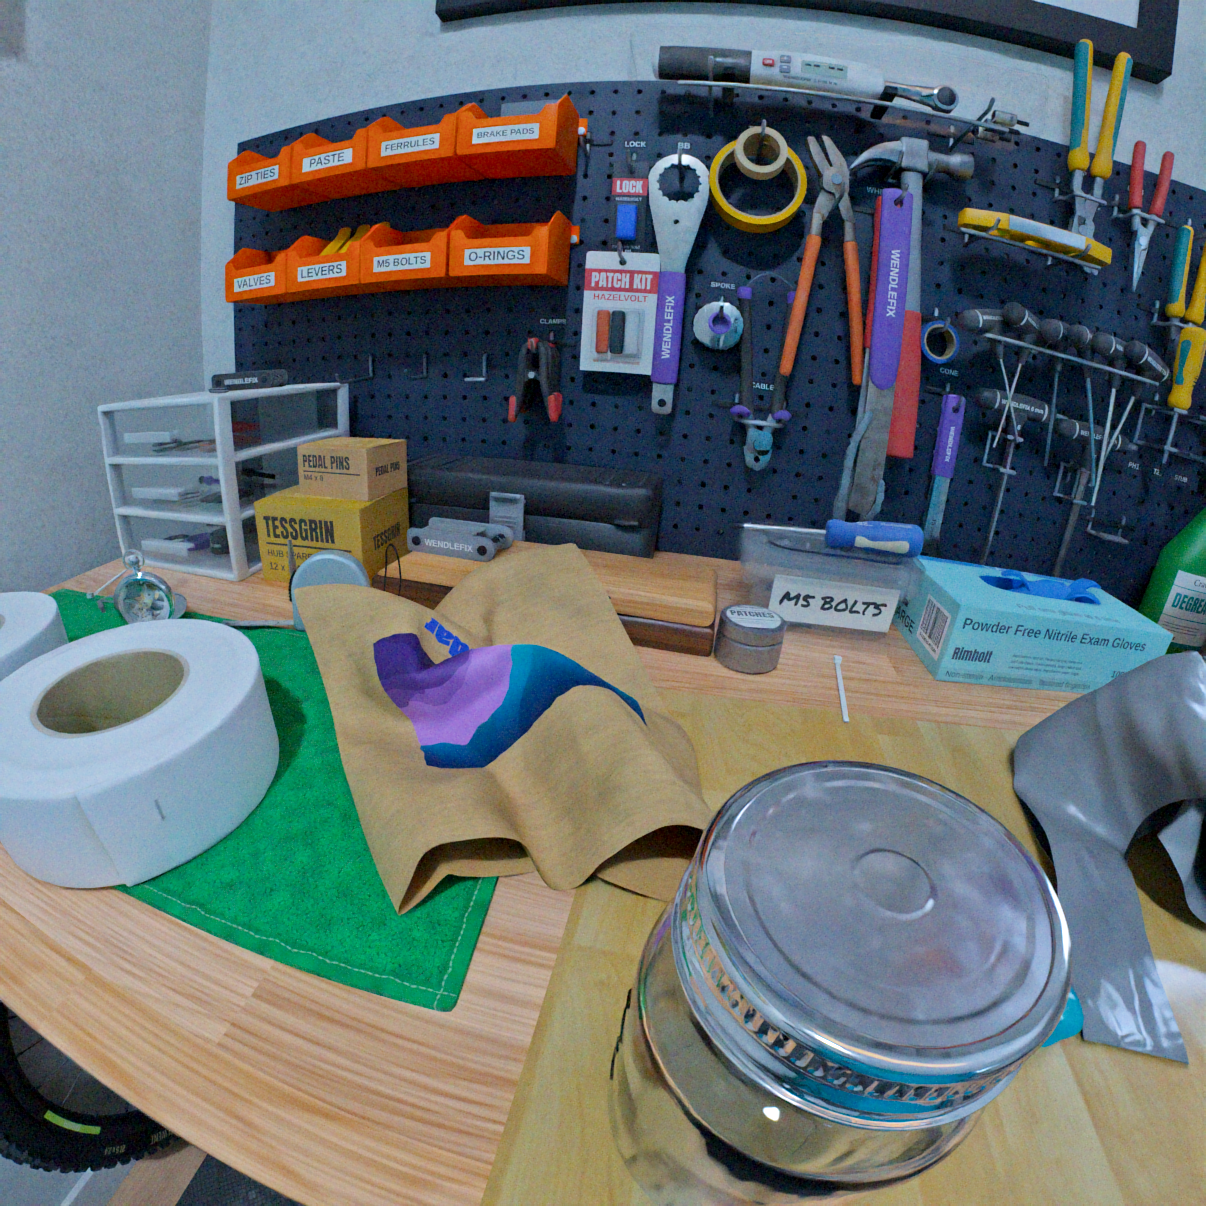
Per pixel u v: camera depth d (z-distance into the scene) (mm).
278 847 203
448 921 184
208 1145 96
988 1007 56
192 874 179
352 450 444
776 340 517
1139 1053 117
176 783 175
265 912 172
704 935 74
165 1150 550
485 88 481
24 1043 409
